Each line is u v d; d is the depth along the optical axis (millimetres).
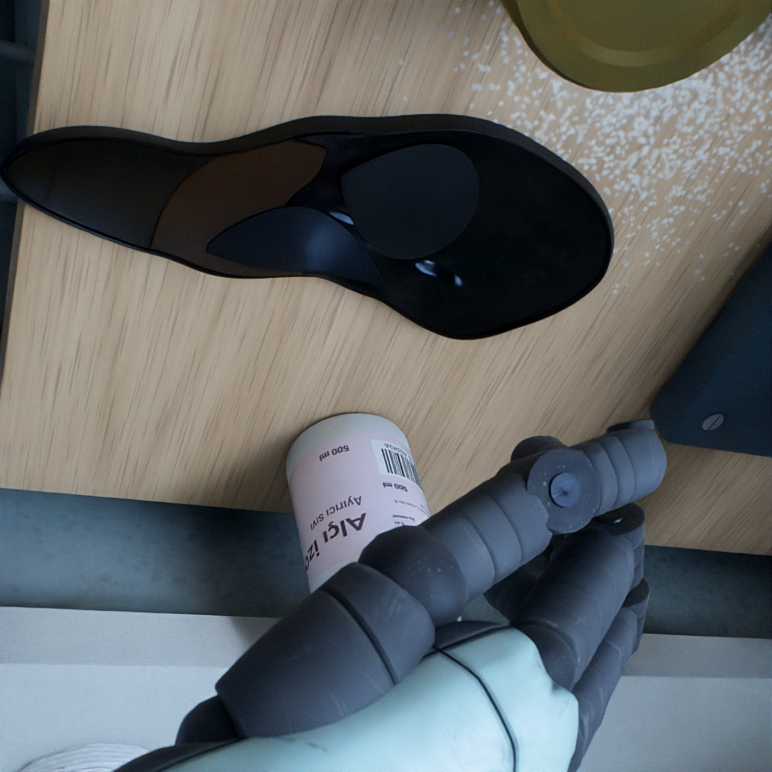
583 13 308
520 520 200
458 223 438
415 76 390
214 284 445
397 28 374
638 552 226
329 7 363
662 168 449
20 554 518
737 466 636
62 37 351
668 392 554
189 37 361
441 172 416
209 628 514
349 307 471
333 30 370
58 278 425
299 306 464
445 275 461
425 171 413
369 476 497
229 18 359
